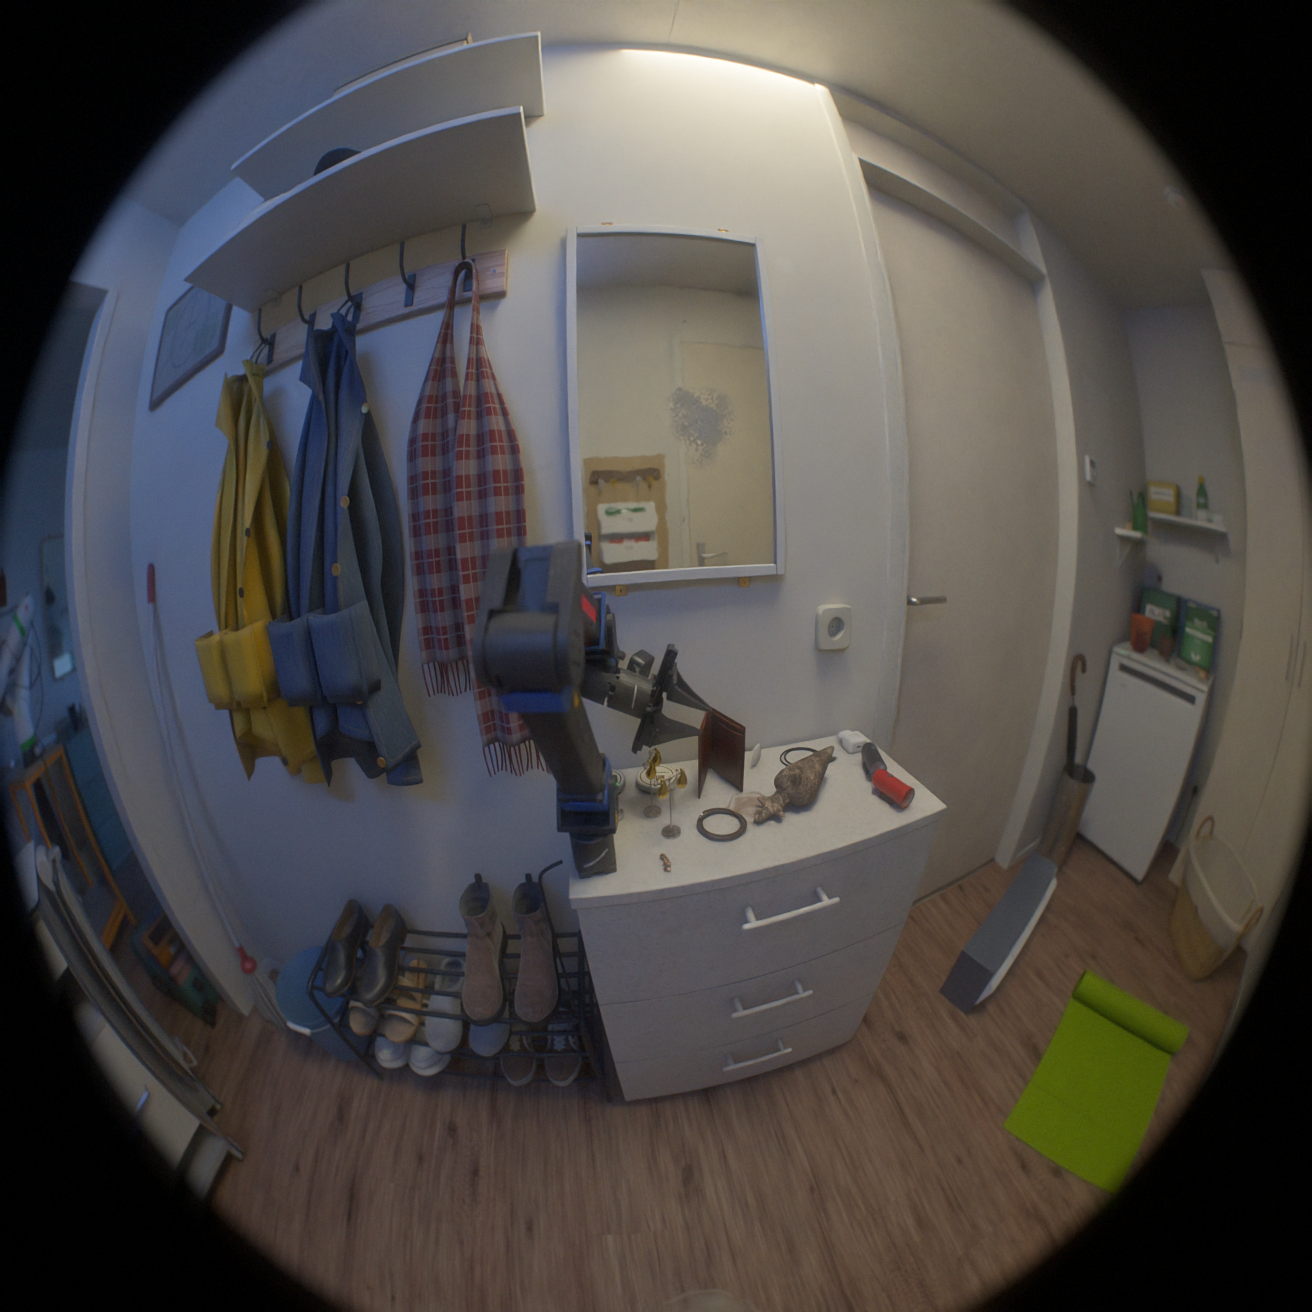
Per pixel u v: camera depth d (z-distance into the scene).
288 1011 0.582
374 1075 0.635
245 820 0.700
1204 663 0.564
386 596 0.652
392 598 0.653
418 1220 0.271
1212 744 0.571
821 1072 0.732
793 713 0.833
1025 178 0.449
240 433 0.438
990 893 1.124
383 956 0.645
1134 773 0.862
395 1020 0.642
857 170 0.555
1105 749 1.046
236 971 0.632
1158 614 0.874
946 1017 0.755
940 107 0.375
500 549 0.362
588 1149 0.582
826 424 0.707
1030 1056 0.487
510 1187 0.447
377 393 0.573
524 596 0.364
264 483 0.500
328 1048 0.599
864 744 0.734
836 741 0.826
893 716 0.873
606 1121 0.662
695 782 0.736
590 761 0.452
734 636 0.776
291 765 0.556
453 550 0.641
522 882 0.791
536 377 0.620
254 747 0.579
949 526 0.885
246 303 0.400
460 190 0.419
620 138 0.501
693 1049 0.642
